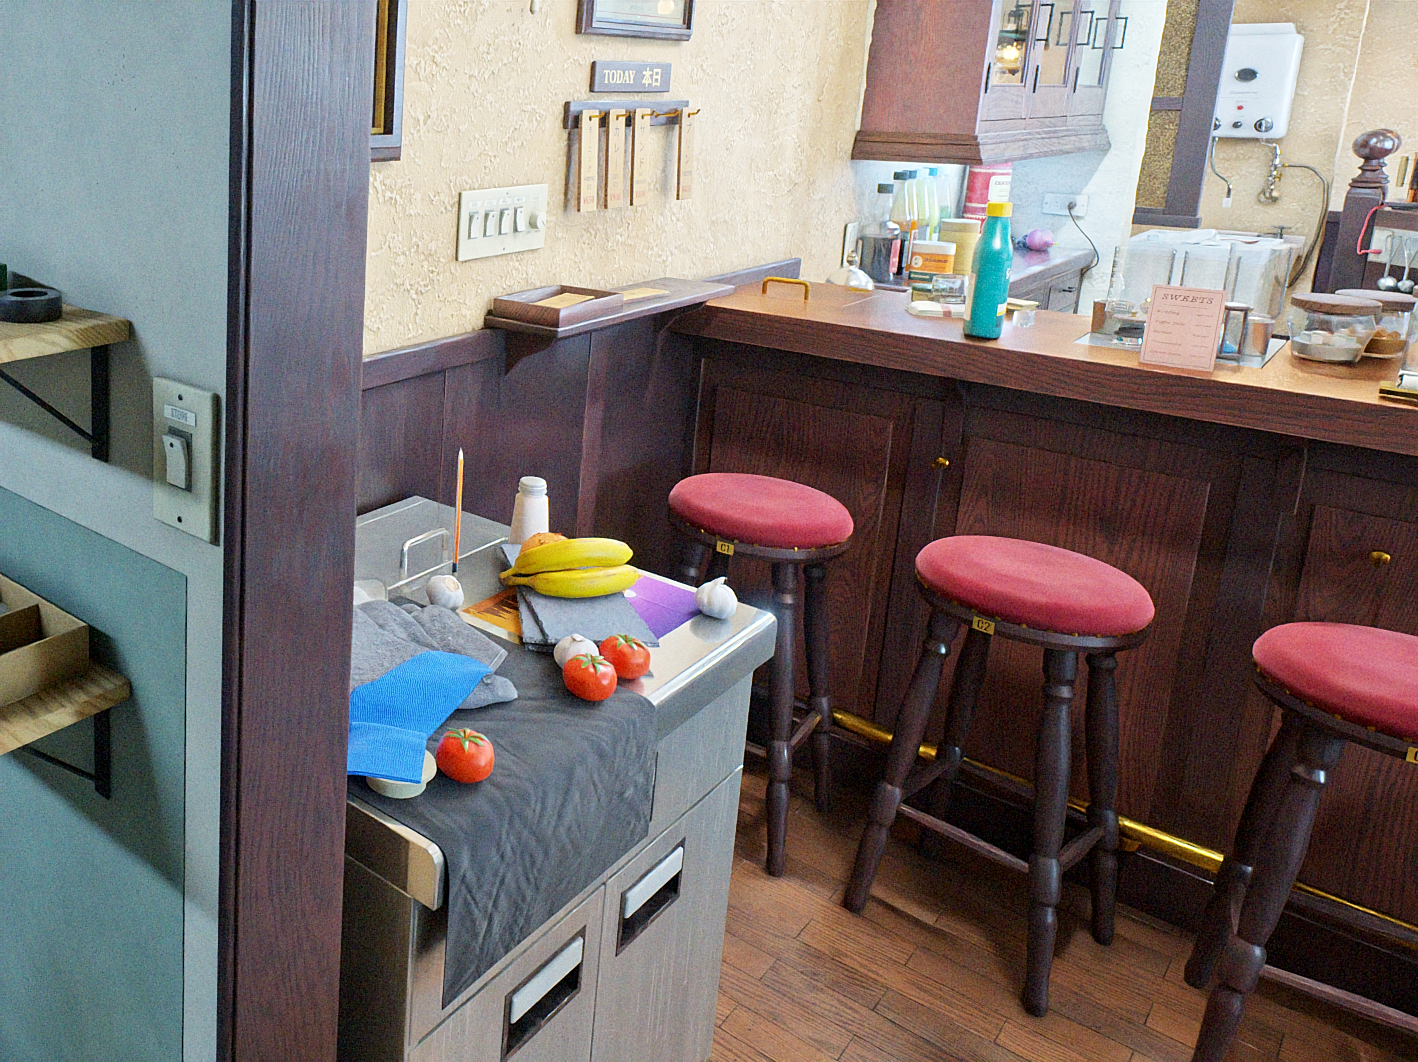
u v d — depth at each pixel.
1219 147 5.036
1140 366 1.951
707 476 2.402
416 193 1.895
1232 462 1.971
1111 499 2.097
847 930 2.082
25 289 0.966
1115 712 1.967
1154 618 2.071
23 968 1.217
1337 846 1.924
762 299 2.539
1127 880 2.144
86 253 0.981
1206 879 2.058
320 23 0.837
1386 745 1.545
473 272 2.036
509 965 1.230
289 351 0.868
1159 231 5.034
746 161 2.708
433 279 1.961
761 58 2.675
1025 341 2.137
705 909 1.581
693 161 2.531
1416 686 1.567
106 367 0.973
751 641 1.488
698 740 1.476
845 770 2.502
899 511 2.370
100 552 1.017
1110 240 3.831
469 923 1.100
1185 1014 1.899
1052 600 1.840
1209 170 5.071
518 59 2.030
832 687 2.506
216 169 0.847
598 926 1.360
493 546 1.760
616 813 1.281
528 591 1.543
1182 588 2.036
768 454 2.548
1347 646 1.678
